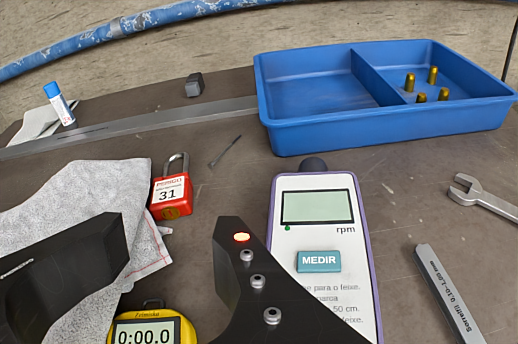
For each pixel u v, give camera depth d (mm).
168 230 222
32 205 195
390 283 167
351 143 271
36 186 337
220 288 98
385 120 250
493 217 180
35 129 493
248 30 481
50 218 196
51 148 410
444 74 355
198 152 323
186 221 246
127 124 399
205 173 292
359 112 241
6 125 621
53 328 125
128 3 445
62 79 546
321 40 485
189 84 424
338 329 52
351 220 174
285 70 417
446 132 258
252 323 56
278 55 402
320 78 409
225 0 401
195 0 406
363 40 478
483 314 130
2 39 471
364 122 252
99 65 528
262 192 257
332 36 478
